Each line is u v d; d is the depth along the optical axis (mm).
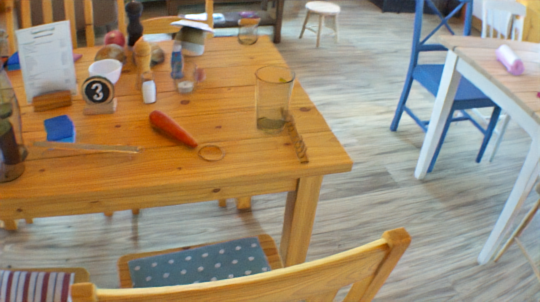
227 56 1358
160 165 896
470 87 1994
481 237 1767
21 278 895
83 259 1557
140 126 1009
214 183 880
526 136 2523
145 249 1635
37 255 1537
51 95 1043
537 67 1593
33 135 952
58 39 996
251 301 468
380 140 2360
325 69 3055
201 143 972
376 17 4181
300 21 3869
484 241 1746
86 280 970
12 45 1588
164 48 1388
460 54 1592
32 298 854
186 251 1037
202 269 989
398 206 1926
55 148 873
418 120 2189
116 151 879
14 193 784
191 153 937
